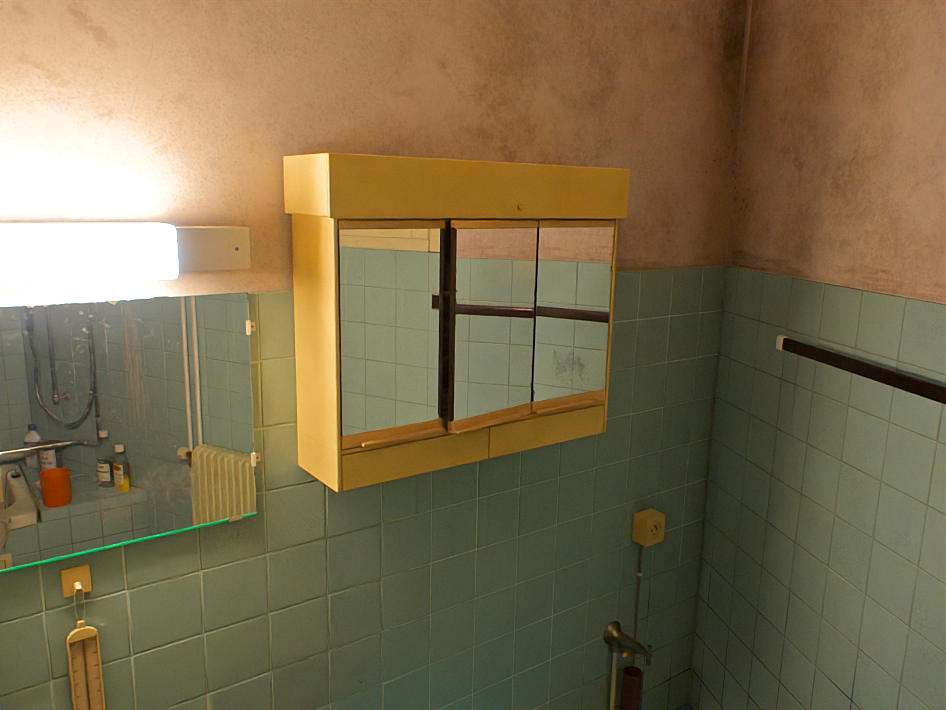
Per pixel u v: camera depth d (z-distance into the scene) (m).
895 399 1.340
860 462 1.431
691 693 2.123
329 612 1.391
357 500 1.383
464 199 1.212
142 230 1.006
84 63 1.018
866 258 1.415
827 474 1.527
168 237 1.026
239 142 1.155
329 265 1.123
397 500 1.435
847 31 1.454
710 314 1.892
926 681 1.282
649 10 1.601
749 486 1.810
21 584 1.080
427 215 1.177
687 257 1.813
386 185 1.127
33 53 0.983
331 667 1.415
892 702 1.360
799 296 1.606
